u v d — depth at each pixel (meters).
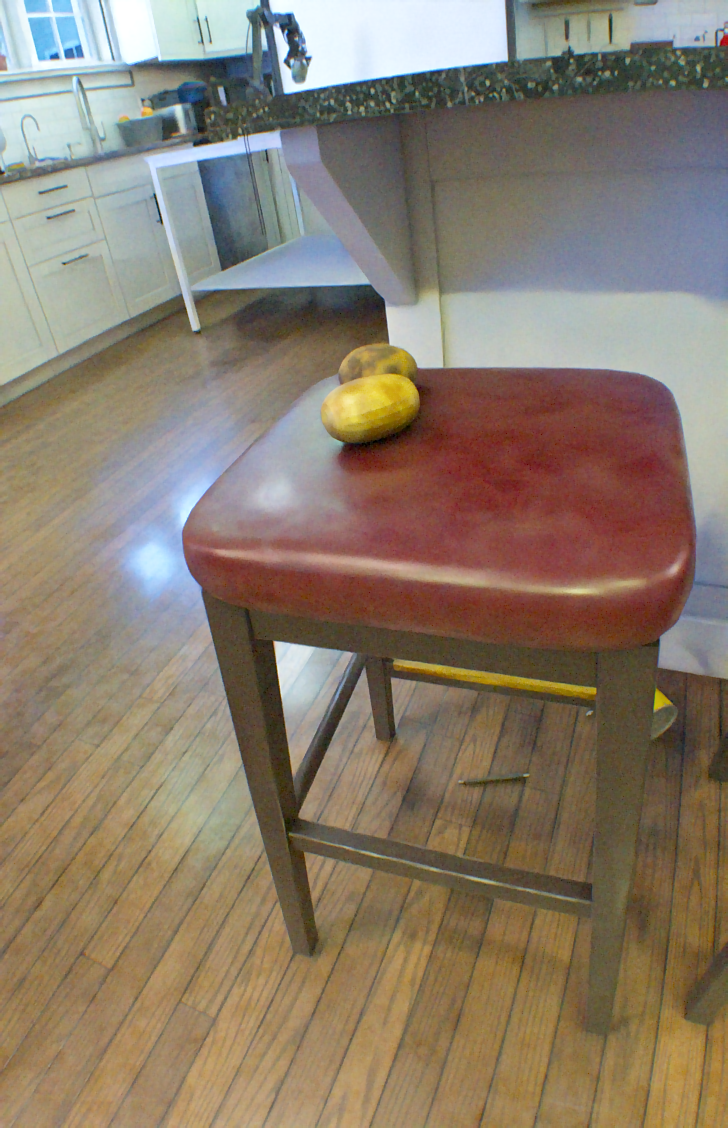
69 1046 0.737
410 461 0.481
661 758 0.985
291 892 0.718
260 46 2.520
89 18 3.458
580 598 0.361
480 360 0.947
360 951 0.811
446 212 0.842
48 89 3.219
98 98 3.549
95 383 2.865
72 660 1.347
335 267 3.123
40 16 3.160
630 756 0.439
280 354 2.840
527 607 0.372
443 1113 0.648
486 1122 0.635
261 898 0.885
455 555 0.390
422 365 0.978
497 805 0.960
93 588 1.554
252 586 0.436
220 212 3.899
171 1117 0.666
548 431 0.494
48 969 0.822
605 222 0.776
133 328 3.494
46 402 2.752
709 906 0.792
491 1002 0.740
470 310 0.909
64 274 2.928
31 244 2.732
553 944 0.786
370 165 0.726
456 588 0.382
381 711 1.026
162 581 1.542
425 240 0.866
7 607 1.535
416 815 0.964
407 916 0.841
